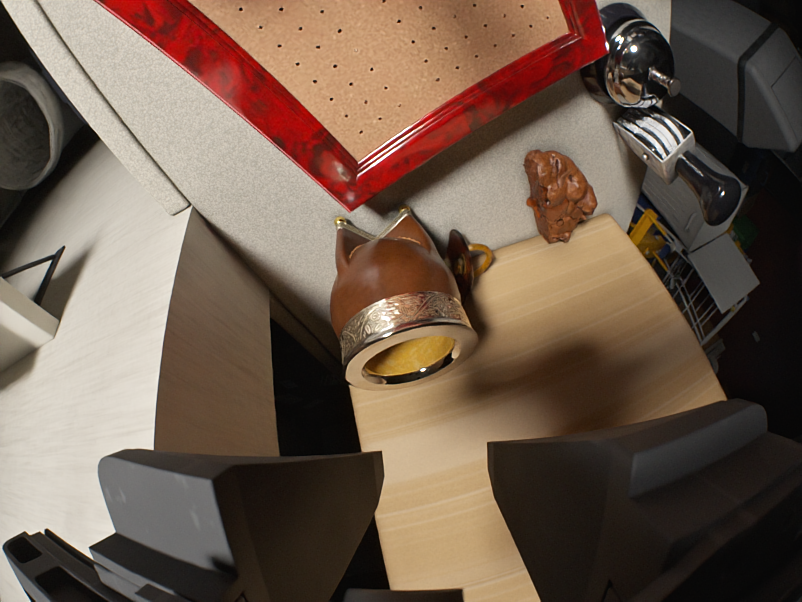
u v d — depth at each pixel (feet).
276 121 0.503
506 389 0.770
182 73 0.477
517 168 0.780
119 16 0.300
